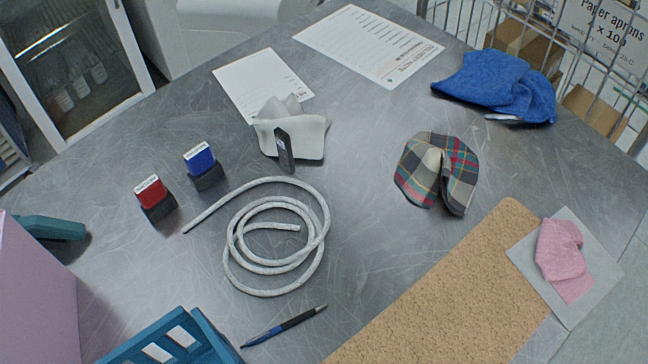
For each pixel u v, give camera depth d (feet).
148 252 2.225
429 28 3.299
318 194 2.365
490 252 2.133
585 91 5.266
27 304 1.542
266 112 2.632
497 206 2.291
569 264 2.002
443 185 2.283
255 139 2.658
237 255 2.158
